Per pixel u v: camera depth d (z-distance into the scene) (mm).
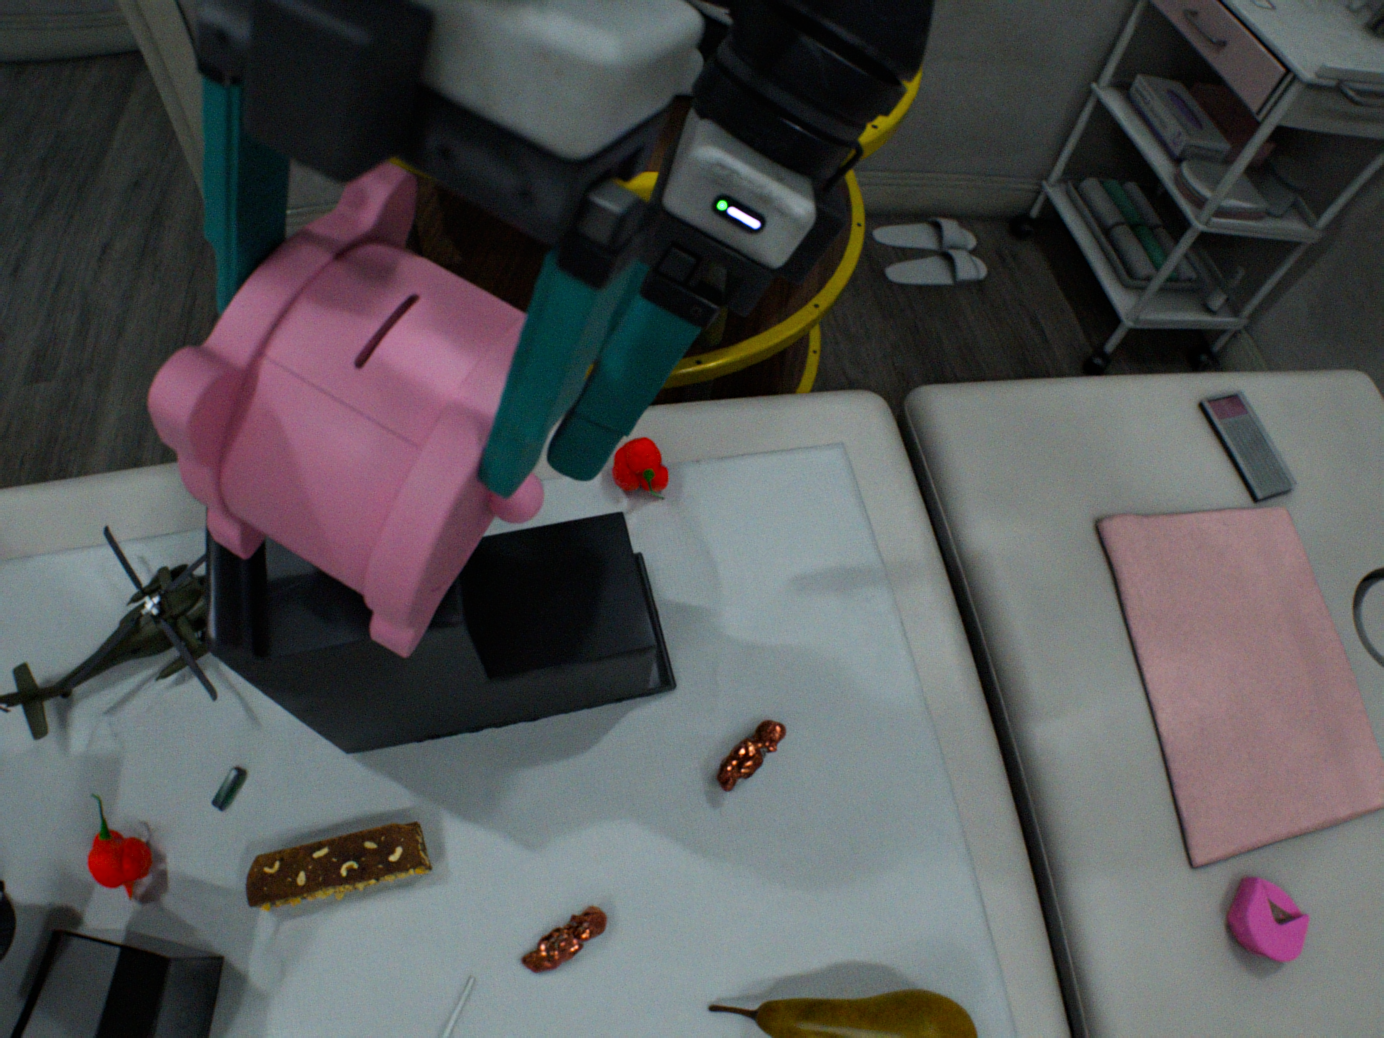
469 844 512
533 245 821
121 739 506
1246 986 506
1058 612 639
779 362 1076
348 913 479
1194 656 623
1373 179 1315
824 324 1707
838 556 640
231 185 206
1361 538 720
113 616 546
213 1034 427
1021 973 504
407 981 464
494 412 247
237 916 465
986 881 534
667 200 264
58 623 536
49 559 558
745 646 598
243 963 452
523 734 550
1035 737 594
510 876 505
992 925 520
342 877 465
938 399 725
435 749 538
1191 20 1176
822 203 300
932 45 1491
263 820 498
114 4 1899
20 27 1883
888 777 563
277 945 461
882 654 606
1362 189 1341
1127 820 562
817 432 692
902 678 599
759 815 542
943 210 1917
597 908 492
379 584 260
